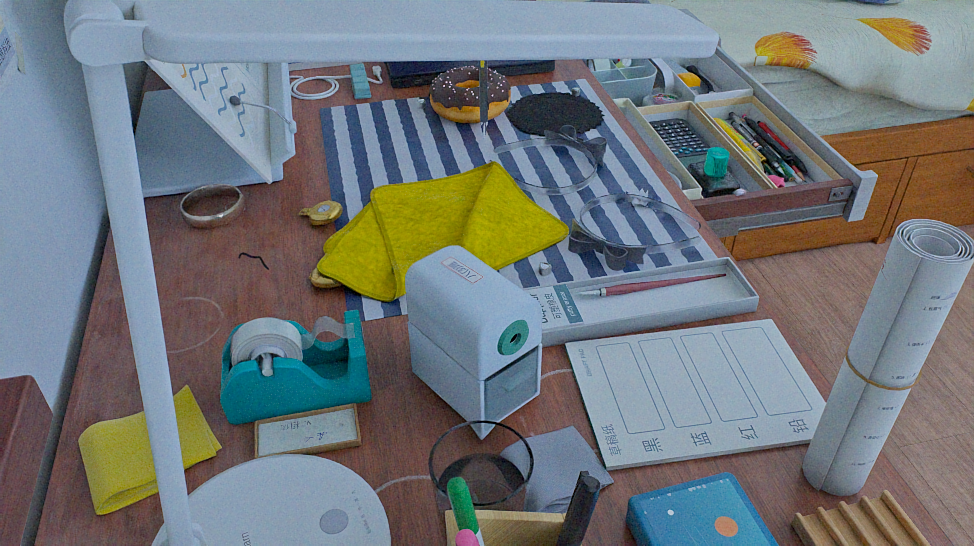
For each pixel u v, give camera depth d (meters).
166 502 0.438
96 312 0.721
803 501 0.559
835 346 1.743
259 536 0.519
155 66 0.718
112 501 0.557
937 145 1.865
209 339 0.692
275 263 0.775
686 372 0.650
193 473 0.582
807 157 1.097
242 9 0.318
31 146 0.683
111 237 0.810
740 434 0.599
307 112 1.016
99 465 0.570
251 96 0.909
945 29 1.727
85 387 0.650
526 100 1.029
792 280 1.920
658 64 1.271
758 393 0.631
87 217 0.806
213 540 0.517
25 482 0.205
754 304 0.708
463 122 0.978
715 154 1.010
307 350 0.643
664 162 1.085
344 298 0.733
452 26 0.343
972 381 1.660
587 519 0.415
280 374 0.594
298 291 0.742
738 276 0.732
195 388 0.648
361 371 0.611
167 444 0.414
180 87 0.742
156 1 0.311
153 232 0.816
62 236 0.726
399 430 0.612
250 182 0.877
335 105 1.030
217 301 0.731
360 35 0.317
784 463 0.585
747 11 1.809
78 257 0.761
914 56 1.698
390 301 0.725
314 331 0.699
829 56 1.668
